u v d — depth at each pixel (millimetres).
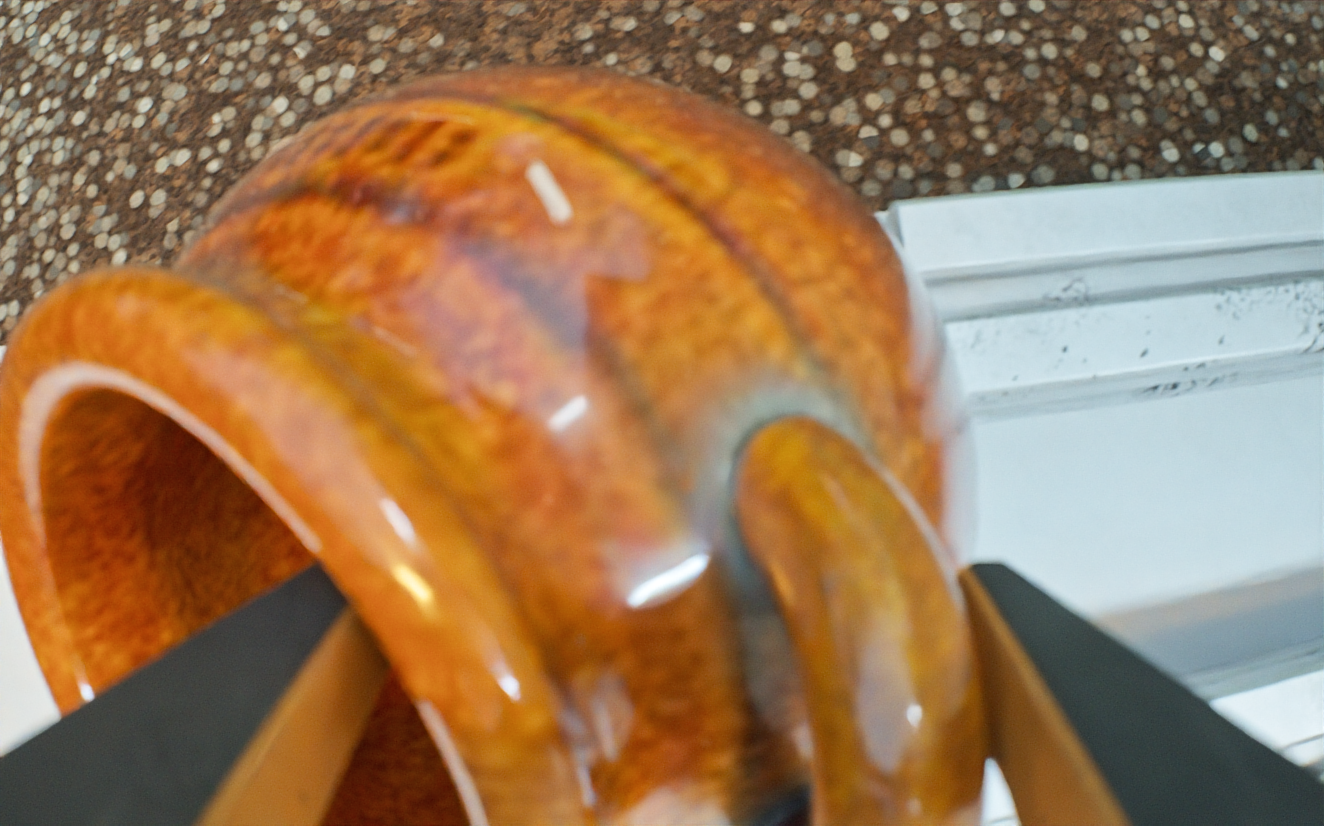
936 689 80
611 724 95
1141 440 234
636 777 98
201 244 119
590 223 105
